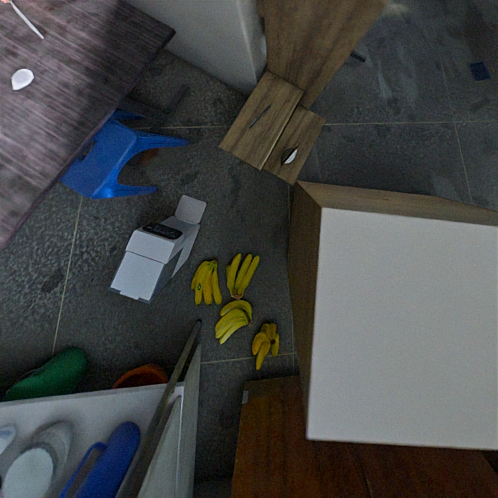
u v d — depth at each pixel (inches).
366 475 27.75
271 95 36.96
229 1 19.43
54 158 23.54
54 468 26.22
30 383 34.12
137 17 28.35
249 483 27.39
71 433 29.14
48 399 30.36
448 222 23.46
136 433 29.46
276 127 35.68
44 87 25.29
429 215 26.47
